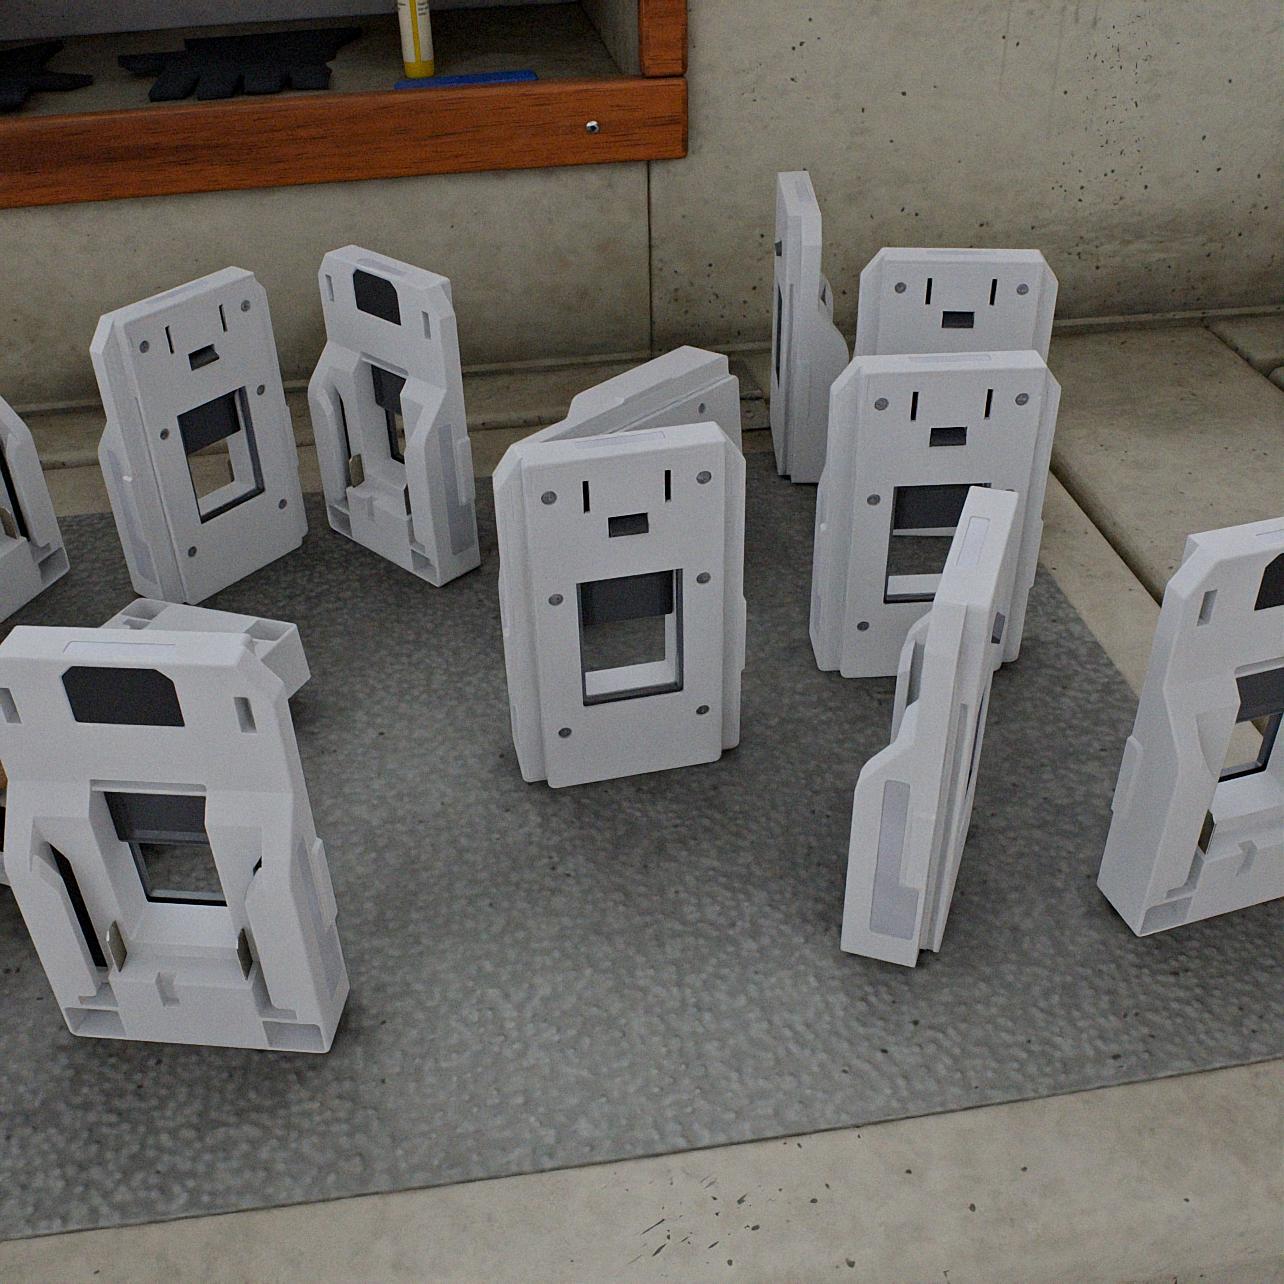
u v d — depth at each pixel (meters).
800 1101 0.389
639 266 0.768
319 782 0.503
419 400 0.570
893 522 0.508
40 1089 0.395
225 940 0.396
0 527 0.591
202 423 0.577
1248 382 0.764
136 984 0.393
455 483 0.587
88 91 0.802
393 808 0.491
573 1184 0.370
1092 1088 0.391
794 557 0.621
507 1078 0.397
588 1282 0.347
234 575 0.610
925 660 0.361
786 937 0.439
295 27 0.930
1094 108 0.754
